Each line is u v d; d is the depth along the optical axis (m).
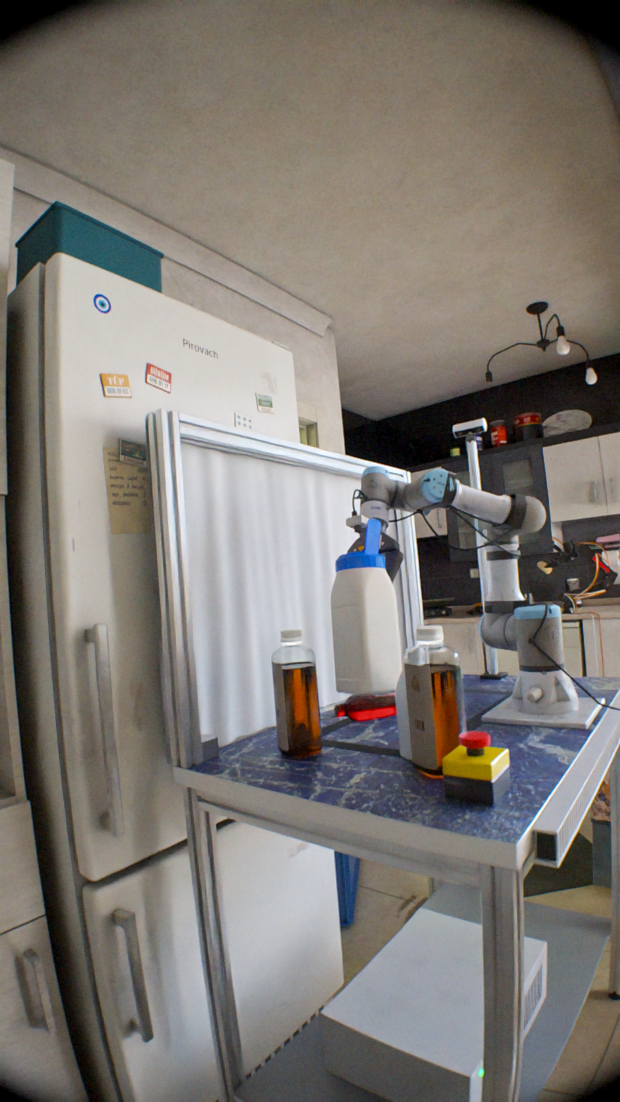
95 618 0.897
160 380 1.050
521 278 2.455
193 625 0.993
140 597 0.971
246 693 1.090
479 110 1.450
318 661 1.271
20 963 0.826
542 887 1.816
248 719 1.086
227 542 1.097
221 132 1.493
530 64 1.259
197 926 0.900
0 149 1.405
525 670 1.027
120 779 0.901
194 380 1.126
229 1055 0.868
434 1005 0.902
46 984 0.853
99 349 0.948
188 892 0.982
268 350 1.332
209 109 1.400
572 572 3.628
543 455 3.441
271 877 1.160
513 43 1.187
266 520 1.190
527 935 1.258
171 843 0.968
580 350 3.347
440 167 1.704
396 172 1.724
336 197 1.839
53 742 0.899
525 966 0.974
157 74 1.253
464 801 0.664
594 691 1.170
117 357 0.978
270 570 1.183
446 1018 0.864
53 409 0.881
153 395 1.037
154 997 0.889
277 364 1.355
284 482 1.243
